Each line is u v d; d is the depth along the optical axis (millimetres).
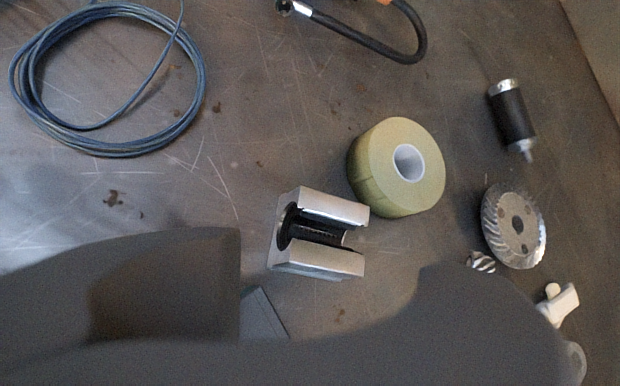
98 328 61
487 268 260
